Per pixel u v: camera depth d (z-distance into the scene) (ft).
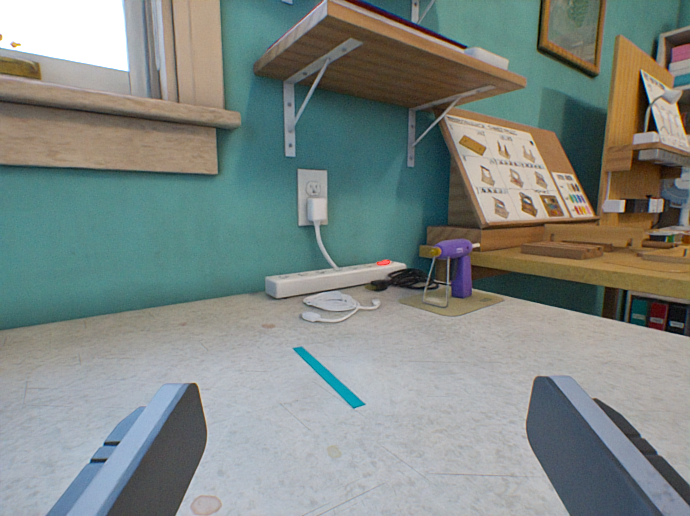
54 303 1.685
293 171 2.325
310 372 1.151
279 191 2.285
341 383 1.076
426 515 0.623
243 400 0.987
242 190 2.144
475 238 2.598
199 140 1.924
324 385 1.069
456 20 3.043
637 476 0.194
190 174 1.963
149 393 1.023
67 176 1.655
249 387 1.057
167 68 1.837
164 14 1.800
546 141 3.769
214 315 1.738
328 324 1.609
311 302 1.893
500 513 0.627
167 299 1.974
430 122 3.011
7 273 1.575
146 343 1.390
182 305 1.909
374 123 2.665
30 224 1.600
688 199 5.903
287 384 1.074
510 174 3.050
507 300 2.008
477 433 0.845
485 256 2.471
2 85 1.398
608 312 5.317
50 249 1.652
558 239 2.869
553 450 0.262
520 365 1.201
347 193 2.599
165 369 1.172
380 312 1.786
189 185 1.967
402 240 2.990
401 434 0.842
